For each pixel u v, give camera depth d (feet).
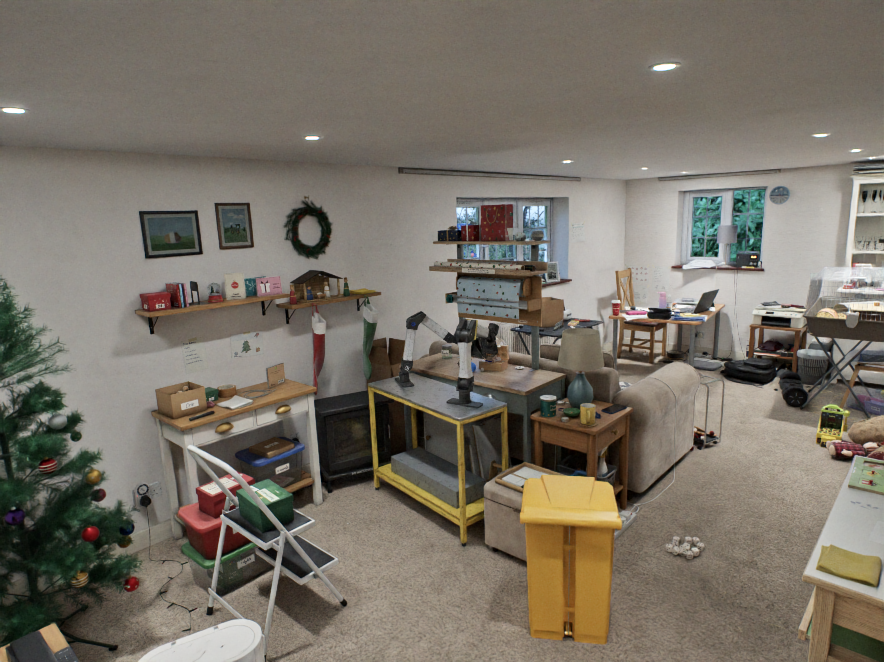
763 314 18.988
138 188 9.456
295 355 12.101
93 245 9.055
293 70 4.640
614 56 4.556
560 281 19.715
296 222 11.604
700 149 12.030
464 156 11.791
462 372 9.944
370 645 7.625
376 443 11.793
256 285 10.809
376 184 13.245
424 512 11.020
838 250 18.515
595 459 9.659
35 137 7.497
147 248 9.631
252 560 9.065
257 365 11.456
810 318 14.403
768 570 8.900
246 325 11.181
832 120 8.482
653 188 22.176
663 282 22.542
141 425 9.904
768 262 19.939
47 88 4.940
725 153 13.120
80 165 8.804
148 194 9.581
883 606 4.731
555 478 7.973
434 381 11.520
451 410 9.761
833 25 3.953
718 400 16.821
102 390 9.382
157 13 3.295
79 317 9.019
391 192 13.617
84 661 7.515
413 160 12.245
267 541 7.412
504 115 7.089
